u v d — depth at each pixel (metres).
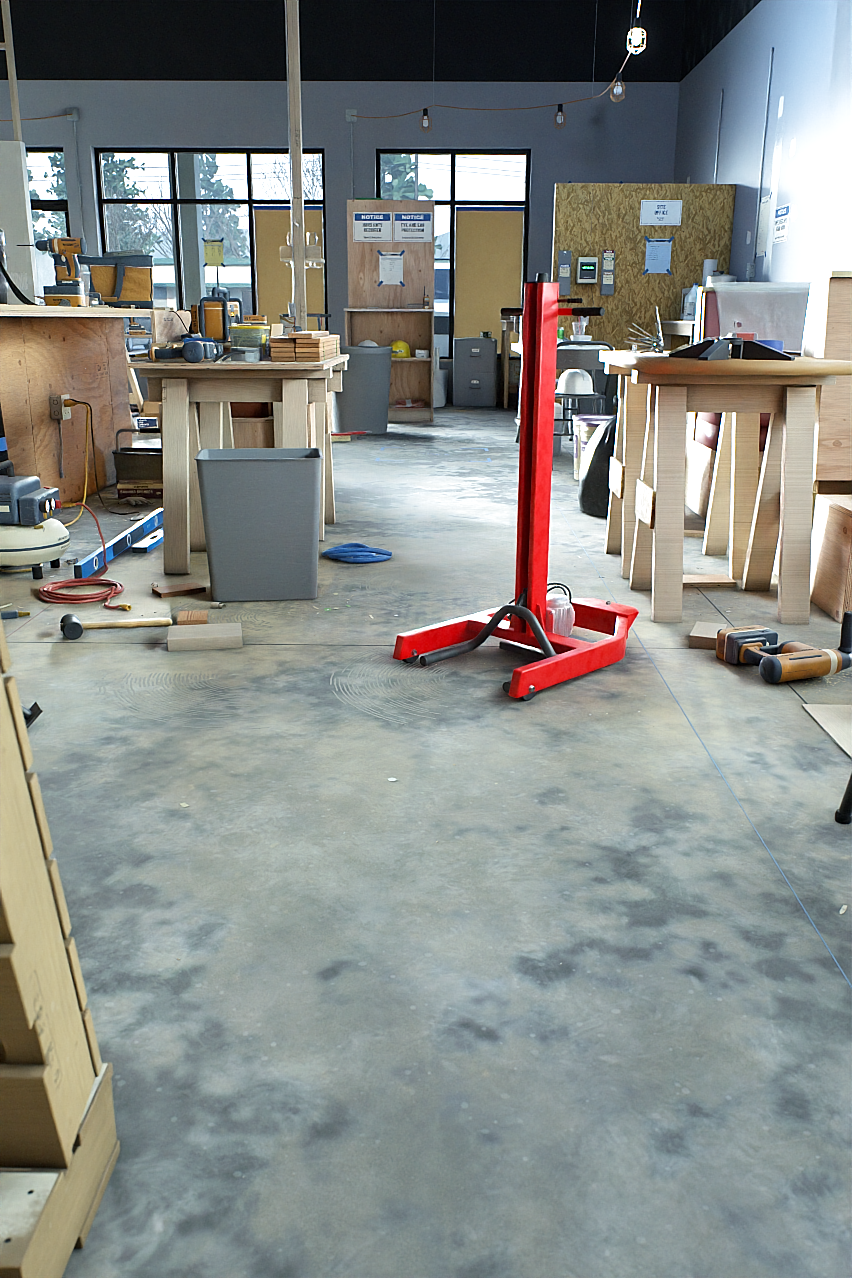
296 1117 1.273
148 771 2.241
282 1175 1.187
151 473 5.911
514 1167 1.200
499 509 5.360
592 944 1.629
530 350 2.740
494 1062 1.369
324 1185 1.173
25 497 3.783
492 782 2.197
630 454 3.917
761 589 3.772
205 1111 1.282
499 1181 1.180
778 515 3.627
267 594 3.586
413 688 2.754
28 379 4.797
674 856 1.898
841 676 2.867
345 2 11.197
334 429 8.887
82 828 1.989
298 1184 1.174
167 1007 1.474
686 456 5.510
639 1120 1.271
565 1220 1.129
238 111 11.512
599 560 4.234
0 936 0.911
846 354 3.535
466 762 2.296
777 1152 1.223
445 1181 1.180
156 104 11.503
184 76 11.420
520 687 2.626
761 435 4.917
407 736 2.437
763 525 3.647
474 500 5.622
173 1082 1.330
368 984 1.528
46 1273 0.998
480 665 2.940
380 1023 1.444
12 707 0.900
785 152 7.820
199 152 11.764
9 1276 0.932
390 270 9.915
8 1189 1.010
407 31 11.267
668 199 9.152
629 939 1.643
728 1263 1.079
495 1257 1.084
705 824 2.019
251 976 1.545
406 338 10.090
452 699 2.676
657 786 2.183
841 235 6.703
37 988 0.968
